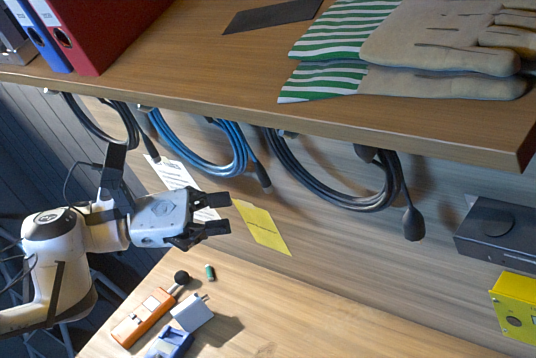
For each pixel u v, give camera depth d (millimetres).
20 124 2150
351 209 1080
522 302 996
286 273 1621
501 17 579
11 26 1014
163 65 835
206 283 1727
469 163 536
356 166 1099
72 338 2857
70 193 2373
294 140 1158
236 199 1483
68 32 852
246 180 1384
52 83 966
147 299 1727
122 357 1656
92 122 1556
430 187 1017
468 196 970
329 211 1266
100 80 882
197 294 1613
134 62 877
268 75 716
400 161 1016
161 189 1724
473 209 943
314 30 692
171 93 774
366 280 1384
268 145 1225
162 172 1632
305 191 1266
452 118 551
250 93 704
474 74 561
